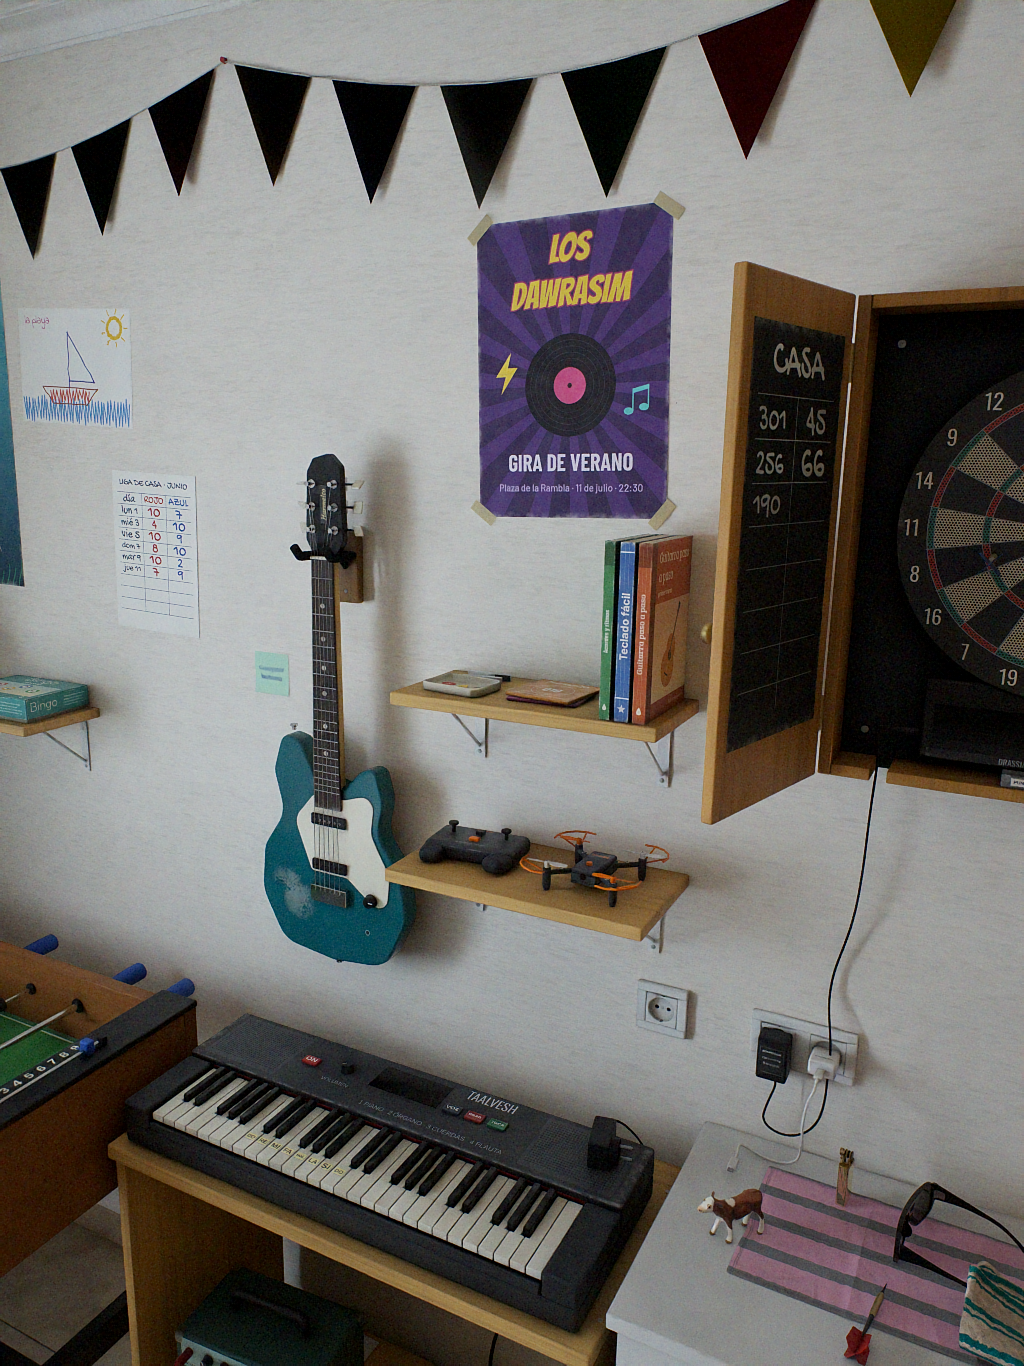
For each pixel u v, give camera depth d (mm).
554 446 1501
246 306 1710
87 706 2073
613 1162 1464
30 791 2221
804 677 1252
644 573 1282
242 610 1841
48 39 1785
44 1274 2290
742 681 1132
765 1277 1287
